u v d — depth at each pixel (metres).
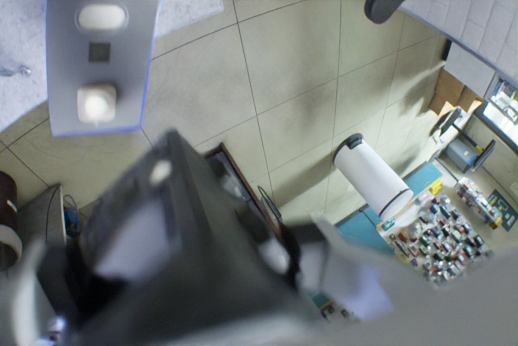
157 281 0.054
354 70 1.828
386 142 2.913
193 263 0.053
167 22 0.355
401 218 4.108
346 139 2.399
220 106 1.497
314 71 1.655
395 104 2.442
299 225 0.089
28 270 0.057
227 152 1.635
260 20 1.245
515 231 3.569
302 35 1.422
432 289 0.052
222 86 1.412
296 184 2.517
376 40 1.717
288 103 1.744
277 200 2.550
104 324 0.053
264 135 1.843
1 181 0.979
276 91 1.622
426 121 3.144
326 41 1.529
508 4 0.674
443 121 3.509
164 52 1.128
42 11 0.252
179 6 0.347
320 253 0.080
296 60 1.527
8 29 0.238
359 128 2.400
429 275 3.522
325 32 1.477
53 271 0.059
